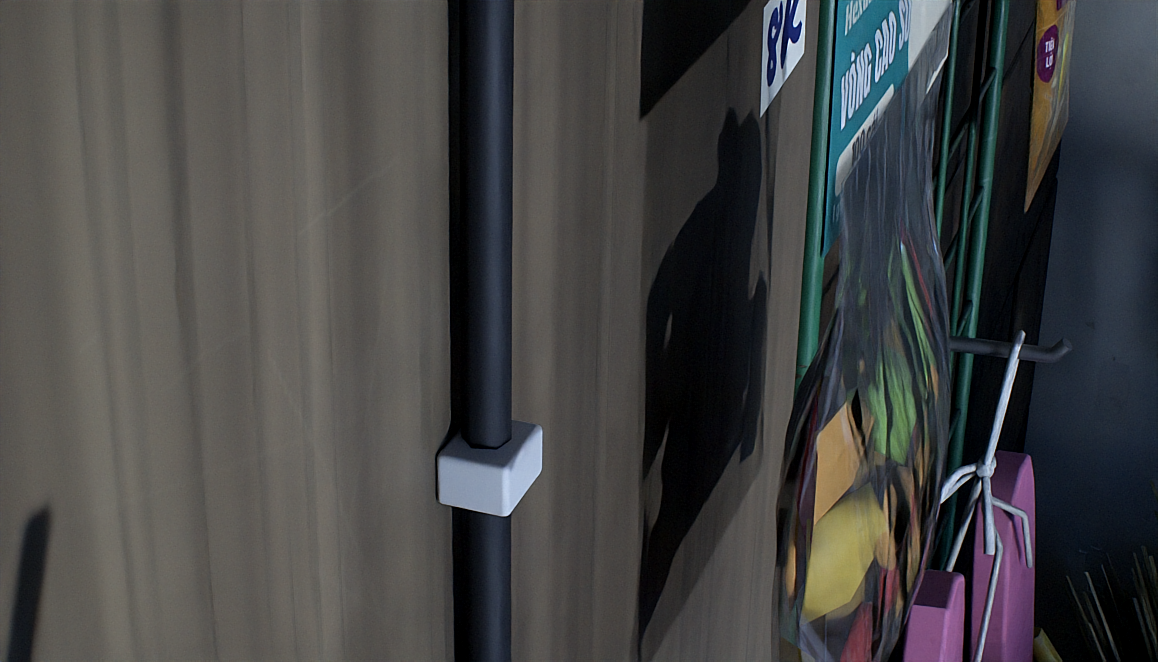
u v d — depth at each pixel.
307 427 0.261
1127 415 1.330
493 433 0.303
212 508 0.240
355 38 0.254
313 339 0.258
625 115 0.361
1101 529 1.369
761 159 0.457
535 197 0.325
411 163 0.277
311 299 0.255
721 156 0.425
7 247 0.191
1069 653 1.415
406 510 0.296
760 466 0.507
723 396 0.460
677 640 0.459
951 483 0.710
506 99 0.283
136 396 0.219
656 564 0.431
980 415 1.110
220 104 0.225
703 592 0.474
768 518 0.526
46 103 0.193
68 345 0.204
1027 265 1.192
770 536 0.532
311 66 0.244
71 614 0.213
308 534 0.266
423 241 0.286
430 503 0.305
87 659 0.217
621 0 0.348
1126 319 1.303
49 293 0.199
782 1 0.449
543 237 0.332
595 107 0.345
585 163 0.345
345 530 0.277
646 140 0.375
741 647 0.523
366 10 0.256
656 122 0.378
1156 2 1.214
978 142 0.935
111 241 0.209
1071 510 1.371
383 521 0.289
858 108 0.346
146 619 0.228
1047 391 1.342
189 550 0.236
